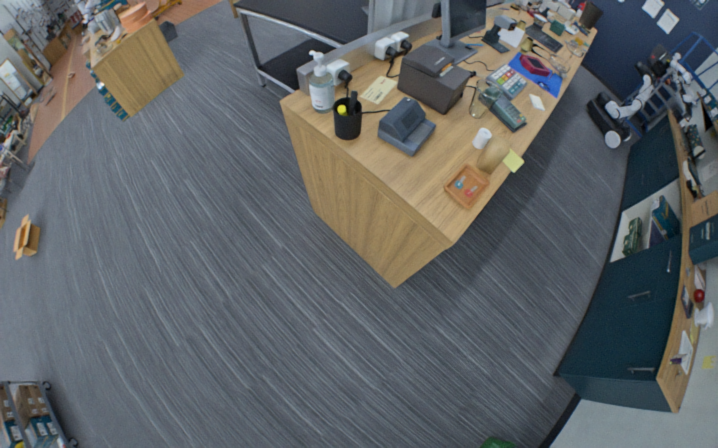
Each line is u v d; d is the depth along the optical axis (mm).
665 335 594
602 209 1737
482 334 1401
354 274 1514
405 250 914
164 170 1745
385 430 1208
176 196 1665
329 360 1343
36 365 1036
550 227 1654
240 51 2294
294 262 1528
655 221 1160
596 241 1628
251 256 1532
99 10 1129
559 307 1451
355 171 756
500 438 1165
